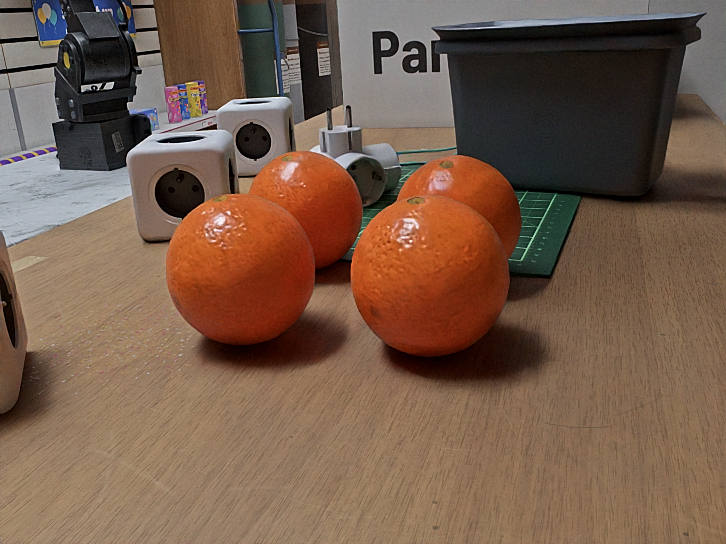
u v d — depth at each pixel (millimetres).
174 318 418
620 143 580
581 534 233
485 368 341
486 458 274
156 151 538
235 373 350
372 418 305
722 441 276
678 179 659
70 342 394
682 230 519
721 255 467
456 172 407
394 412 309
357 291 338
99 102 997
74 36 941
